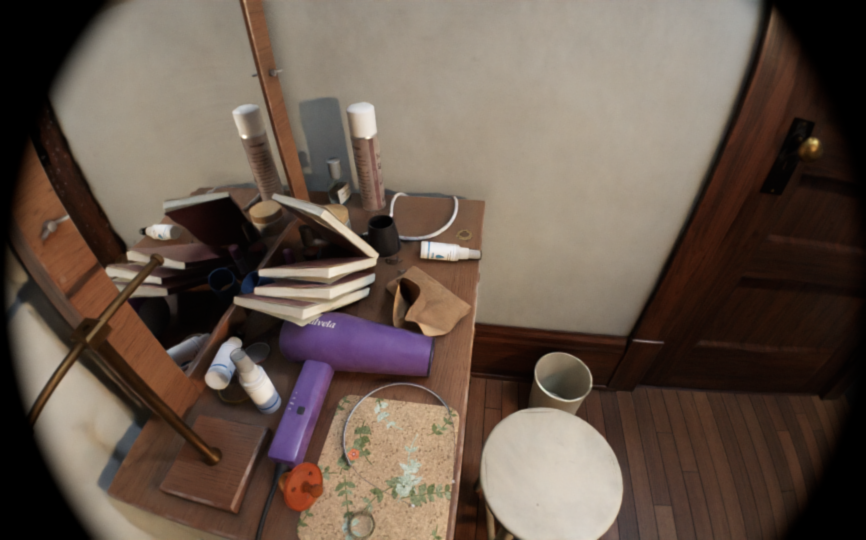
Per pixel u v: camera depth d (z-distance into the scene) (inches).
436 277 25.92
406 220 31.08
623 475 42.75
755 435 44.98
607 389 51.08
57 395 13.98
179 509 15.02
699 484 41.19
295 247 28.66
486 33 25.71
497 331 46.80
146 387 12.13
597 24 24.18
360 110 26.50
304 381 18.13
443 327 22.50
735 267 35.92
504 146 31.29
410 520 14.94
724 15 22.03
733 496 39.66
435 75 28.20
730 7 21.56
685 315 41.35
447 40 26.39
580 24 24.37
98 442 16.17
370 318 23.26
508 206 35.13
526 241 37.55
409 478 16.22
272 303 18.33
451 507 15.41
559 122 29.28
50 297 12.23
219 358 18.84
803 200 30.31
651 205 32.88
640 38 24.27
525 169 32.42
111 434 17.02
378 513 15.15
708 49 23.79
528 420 30.54
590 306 42.37
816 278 35.02
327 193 34.53
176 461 15.97
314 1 25.50
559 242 37.07
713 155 28.86
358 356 18.70
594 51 25.40
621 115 28.12
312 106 31.11
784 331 41.46
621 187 32.19
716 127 27.33
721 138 27.82
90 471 15.50
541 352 47.96
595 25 24.25
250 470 15.98
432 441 17.45
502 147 31.38
